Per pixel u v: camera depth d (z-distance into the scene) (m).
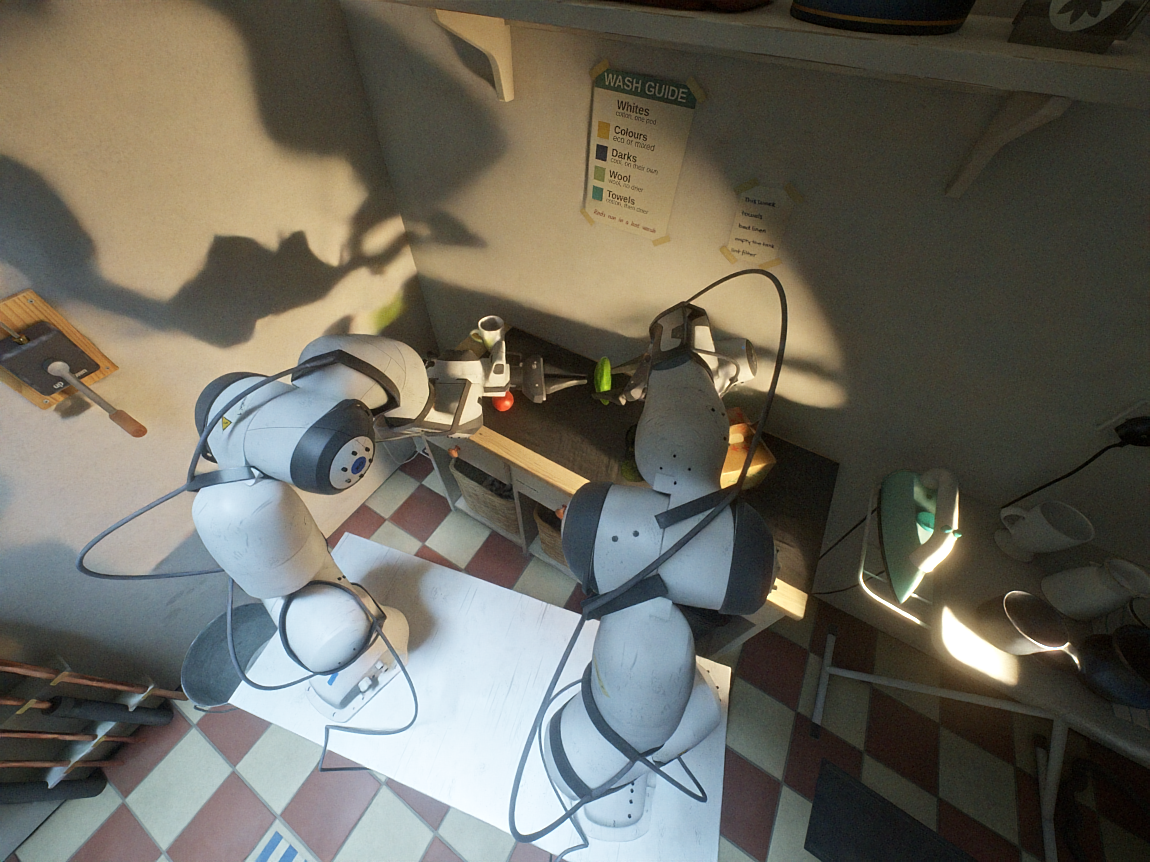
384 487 1.897
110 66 0.753
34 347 0.759
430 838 1.196
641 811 0.734
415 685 0.898
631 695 0.395
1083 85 0.397
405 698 0.883
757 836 1.210
